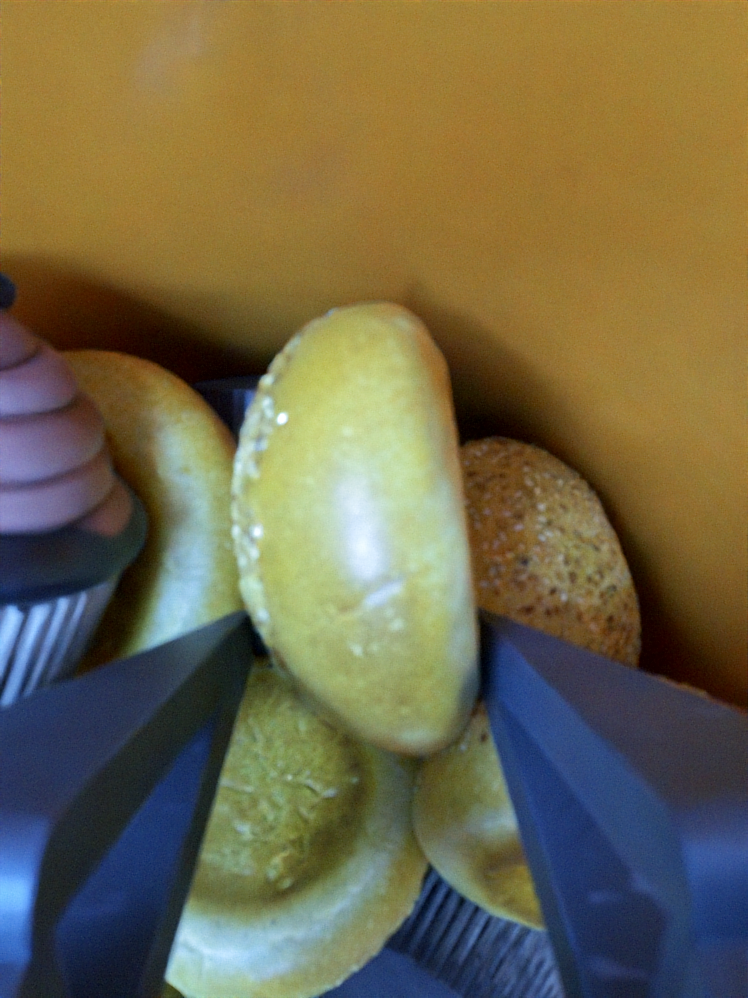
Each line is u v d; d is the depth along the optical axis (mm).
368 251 151
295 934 154
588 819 111
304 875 160
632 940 99
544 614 165
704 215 105
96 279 154
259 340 202
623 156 102
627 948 98
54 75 101
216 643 121
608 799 84
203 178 128
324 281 167
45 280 148
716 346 127
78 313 164
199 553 143
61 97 105
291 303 179
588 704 96
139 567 145
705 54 83
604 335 147
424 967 173
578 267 131
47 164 118
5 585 100
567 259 131
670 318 129
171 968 157
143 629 144
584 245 125
